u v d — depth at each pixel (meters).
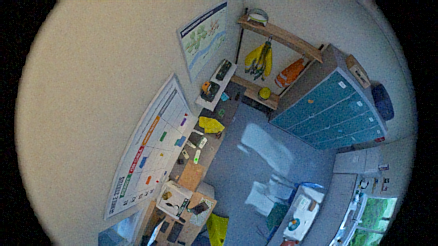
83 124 0.232
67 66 0.111
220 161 2.218
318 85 0.948
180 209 1.150
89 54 0.164
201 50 0.754
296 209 1.298
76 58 0.129
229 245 1.707
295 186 1.651
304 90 1.233
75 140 0.208
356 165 1.335
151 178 0.879
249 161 2.217
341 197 1.388
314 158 2.204
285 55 1.309
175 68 0.615
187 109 1.034
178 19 0.402
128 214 0.657
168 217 1.283
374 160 0.843
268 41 1.147
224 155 2.249
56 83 0.095
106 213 0.376
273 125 2.416
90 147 0.281
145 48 0.355
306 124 1.676
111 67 0.264
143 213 1.020
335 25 0.507
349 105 0.812
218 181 2.115
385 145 0.734
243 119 2.445
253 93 2.115
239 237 1.767
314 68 1.075
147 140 0.643
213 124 1.460
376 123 0.572
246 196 2.030
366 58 0.452
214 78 1.238
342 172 1.698
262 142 2.318
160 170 1.011
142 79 0.432
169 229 1.226
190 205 1.349
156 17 0.300
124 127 0.443
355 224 0.712
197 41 0.644
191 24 0.493
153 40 0.366
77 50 0.119
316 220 1.722
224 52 1.245
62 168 0.149
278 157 2.232
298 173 2.127
